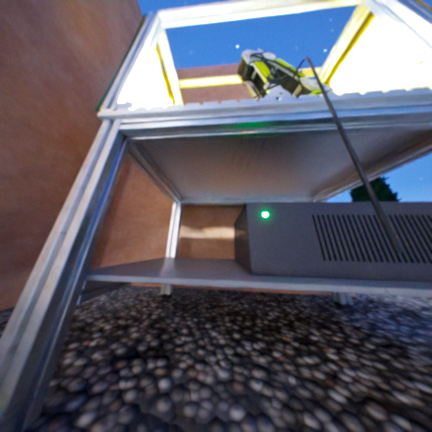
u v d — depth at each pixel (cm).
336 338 37.7
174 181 62.8
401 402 22.0
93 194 24.9
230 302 61.2
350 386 24.4
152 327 40.8
